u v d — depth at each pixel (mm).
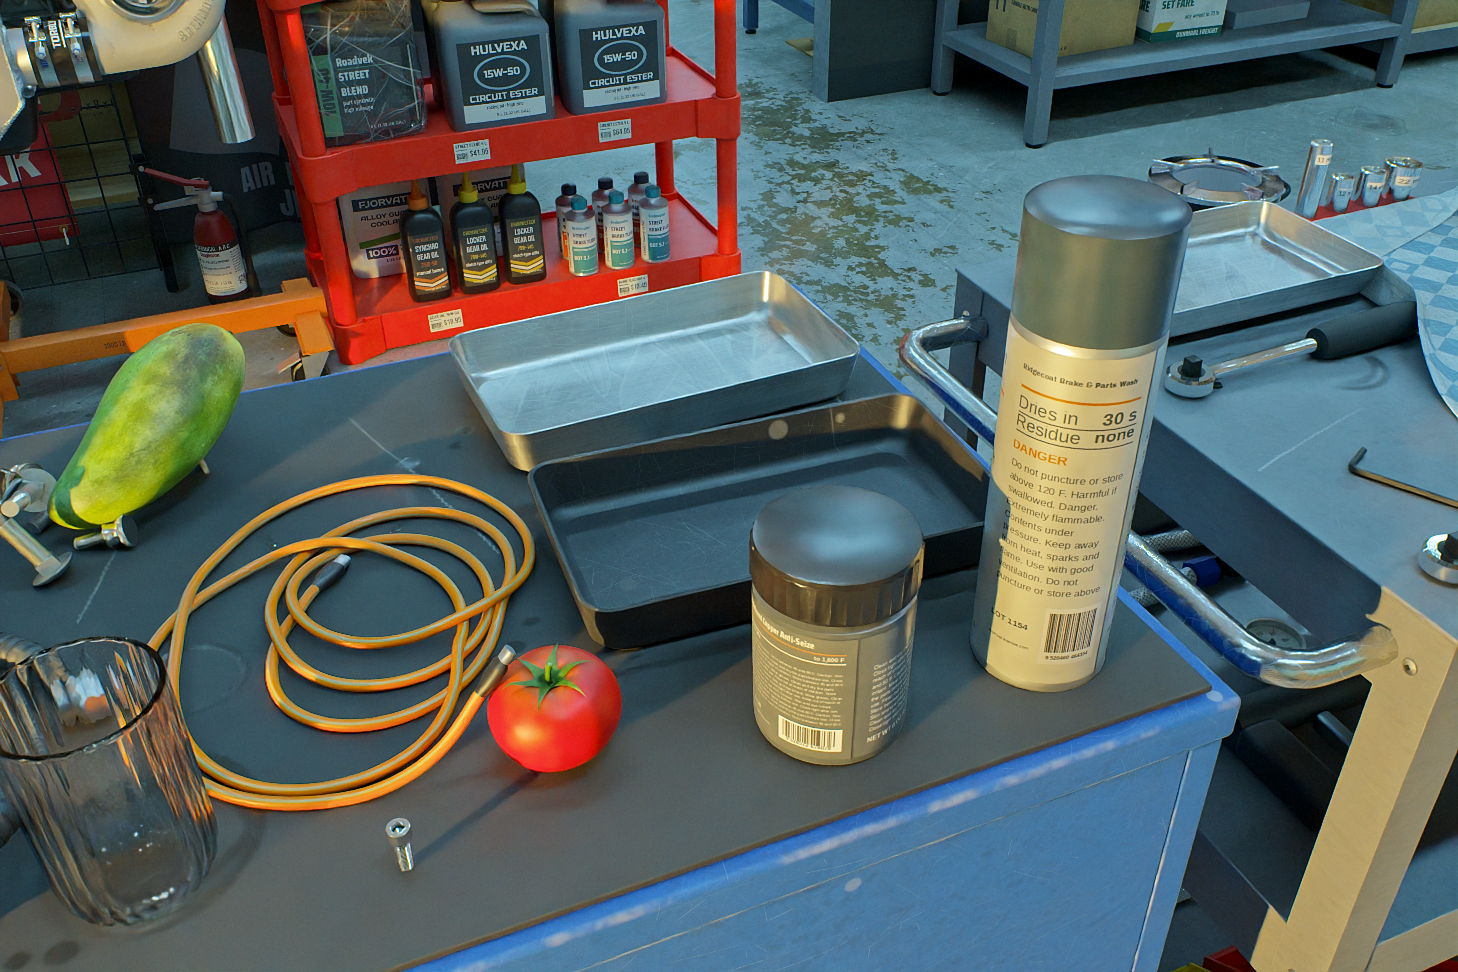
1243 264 1038
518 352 879
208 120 2916
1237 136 3801
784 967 592
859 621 535
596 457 738
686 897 535
